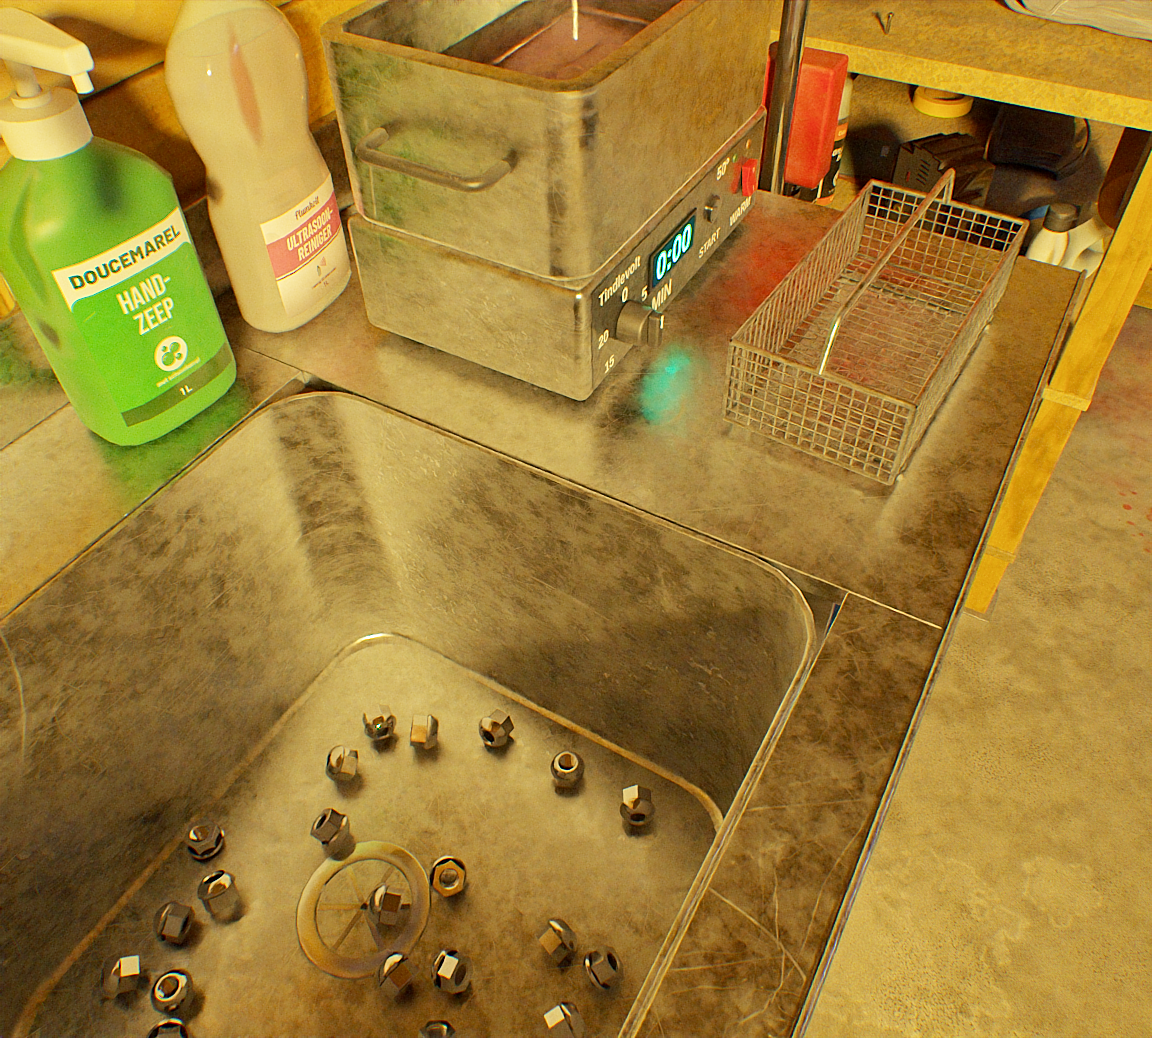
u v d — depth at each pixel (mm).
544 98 447
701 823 644
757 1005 350
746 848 391
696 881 382
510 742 689
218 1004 572
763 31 612
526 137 467
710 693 589
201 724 632
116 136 585
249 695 666
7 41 418
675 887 615
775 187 951
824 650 457
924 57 1064
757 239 714
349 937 597
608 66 461
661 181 554
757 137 674
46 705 517
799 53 858
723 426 570
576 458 553
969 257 691
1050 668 1502
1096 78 1017
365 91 501
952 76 1058
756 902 375
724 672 568
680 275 636
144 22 575
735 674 562
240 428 578
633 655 608
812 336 630
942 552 498
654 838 638
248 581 627
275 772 677
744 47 594
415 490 622
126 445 568
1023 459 1343
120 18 561
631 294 574
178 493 551
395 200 542
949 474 538
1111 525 1708
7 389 556
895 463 511
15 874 535
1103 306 1149
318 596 698
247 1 634
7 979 554
